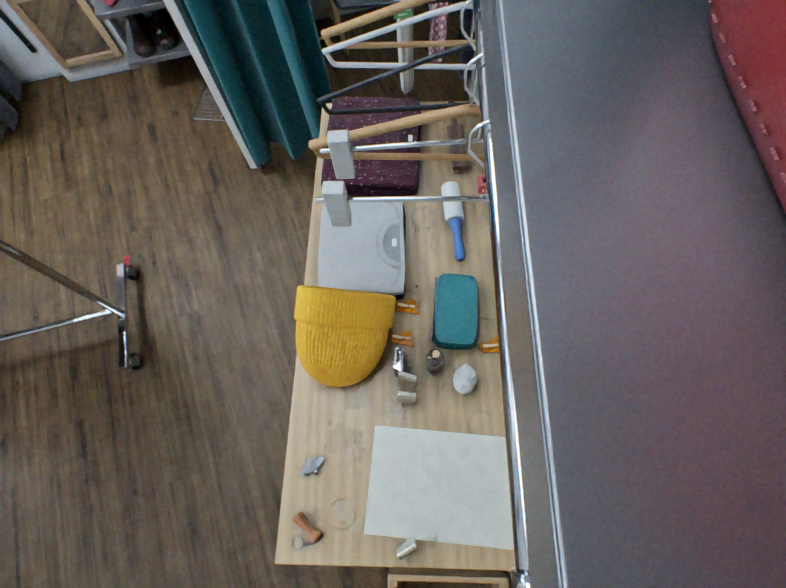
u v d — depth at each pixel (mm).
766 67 117
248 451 1752
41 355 1940
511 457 259
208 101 2483
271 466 1727
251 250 2103
